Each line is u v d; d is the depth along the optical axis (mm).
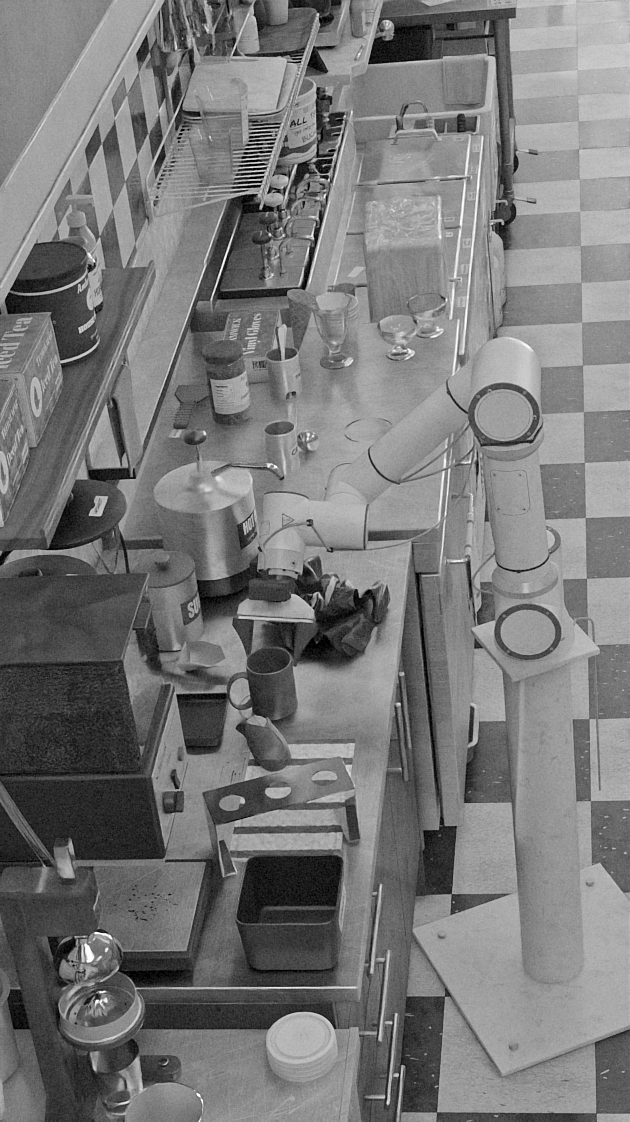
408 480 3504
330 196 5300
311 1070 2774
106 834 2789
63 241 3306
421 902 4321
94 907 2559
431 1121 3806
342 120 5734
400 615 3652
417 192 5539
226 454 4232
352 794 3103
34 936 2581
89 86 2910
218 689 3520
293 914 3006
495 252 6629
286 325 4776
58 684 2747
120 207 4231
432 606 4003
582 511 5590
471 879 4365
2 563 3320
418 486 4033
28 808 2778
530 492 3309
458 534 4477
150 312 4456
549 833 3846
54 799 2764
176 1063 2815
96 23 2964
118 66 3087
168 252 4665
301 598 3642
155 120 4598
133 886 3041
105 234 4093
